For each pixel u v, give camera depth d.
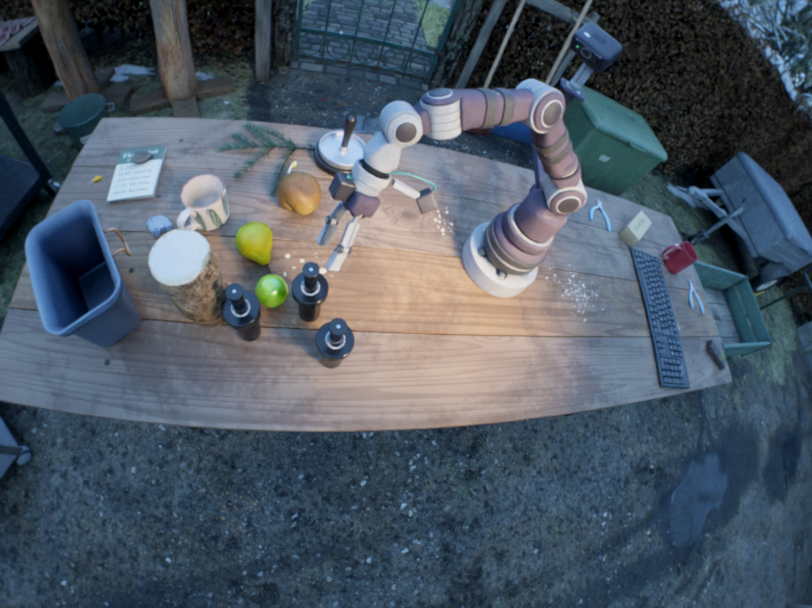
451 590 1.058
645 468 1.533
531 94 0.359
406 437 1.275
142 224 0.546
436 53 2.047
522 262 0.636
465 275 0.720
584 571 1.211
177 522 0.893
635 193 2.699
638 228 0.964
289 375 0.530
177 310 0.510
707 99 2.243
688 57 1.965
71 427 0.875
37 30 1.052
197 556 0.867
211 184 0.574
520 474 1.338
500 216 0.656
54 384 0.385
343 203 0.403
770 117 2.276
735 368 2.210
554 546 1.233
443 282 0.695
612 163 2.191
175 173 0.612
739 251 3.269
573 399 0.673
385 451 1.229
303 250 0.631
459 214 0.791
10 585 0.527
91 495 0.813
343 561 1.012
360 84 2.139
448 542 1.140
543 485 1.344
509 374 0.652
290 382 0.525
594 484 1.412
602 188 2.466
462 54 2.148
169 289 0.379
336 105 1.962
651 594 1.223
